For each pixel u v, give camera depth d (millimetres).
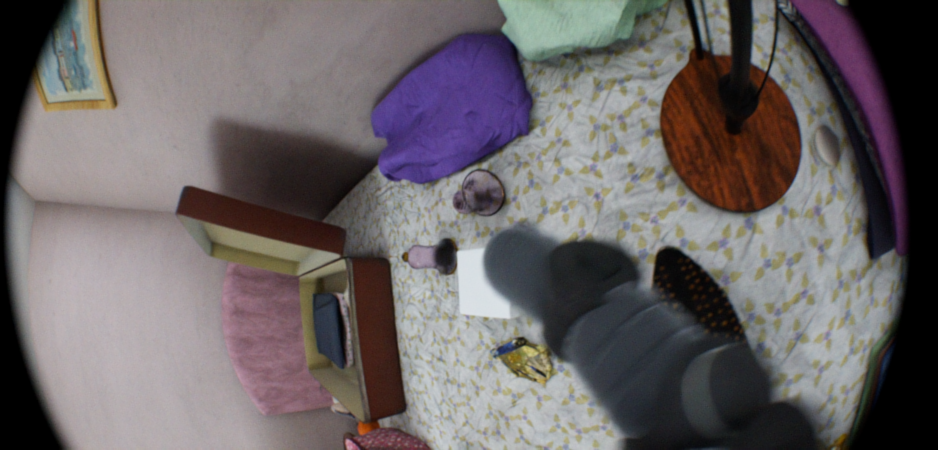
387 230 702
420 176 551
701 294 189
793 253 132
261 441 830
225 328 874
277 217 511
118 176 453
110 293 516
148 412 483
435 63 435
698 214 222
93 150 285
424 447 516
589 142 326
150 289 692
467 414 455
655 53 247
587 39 251
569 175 347
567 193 348
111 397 342
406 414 603
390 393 582
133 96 267
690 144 215
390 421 666
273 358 973
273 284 1070
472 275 377
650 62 254
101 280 486
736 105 130
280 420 937
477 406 438
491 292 350
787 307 131
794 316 121
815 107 92
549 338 66
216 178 715
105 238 537
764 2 102
